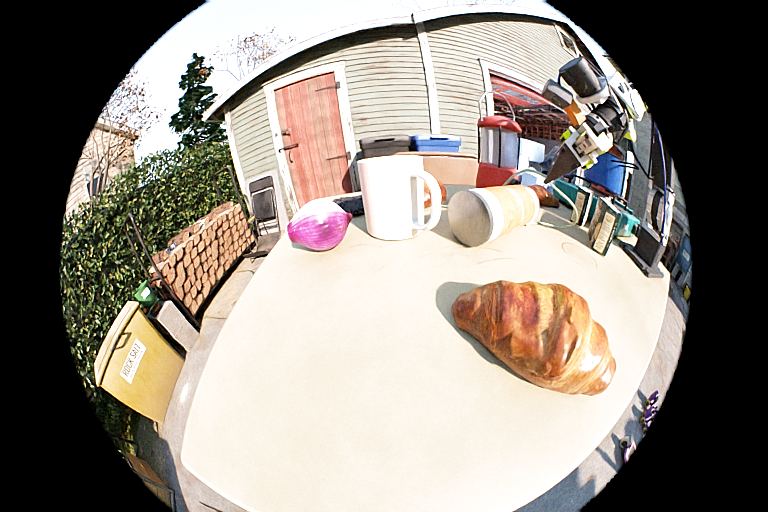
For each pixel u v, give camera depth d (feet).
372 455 0.202
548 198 1.000
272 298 0.555
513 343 0.248
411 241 0.743
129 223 1.656
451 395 0.275
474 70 3.683
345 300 0.518
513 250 0.614
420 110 5.253
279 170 6.561
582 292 0.366
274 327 0.455
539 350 0.205
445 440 0.206
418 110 5.258
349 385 0.320
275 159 6.231
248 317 0.490
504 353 0.271
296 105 4.888
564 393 0.170
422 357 0.353
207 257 3.929
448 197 1.214
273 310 0.509
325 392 0.308
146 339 1.435
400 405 0.277
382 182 0.611
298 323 0.463
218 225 4.382
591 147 0.219
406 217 0.692
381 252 0.700
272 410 0.267
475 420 0.222
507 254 0.598
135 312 1.281
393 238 0.745
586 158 0.298
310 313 0.489
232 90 3.356
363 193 0.704
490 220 0.516
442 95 4.725
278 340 0.419
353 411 0.275
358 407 0.281
